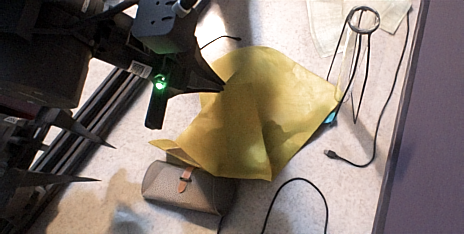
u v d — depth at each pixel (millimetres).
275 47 520
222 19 538
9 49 186
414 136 353
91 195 446
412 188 283
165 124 479
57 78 204
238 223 434
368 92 494
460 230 178
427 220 232
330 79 502
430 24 419
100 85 476
